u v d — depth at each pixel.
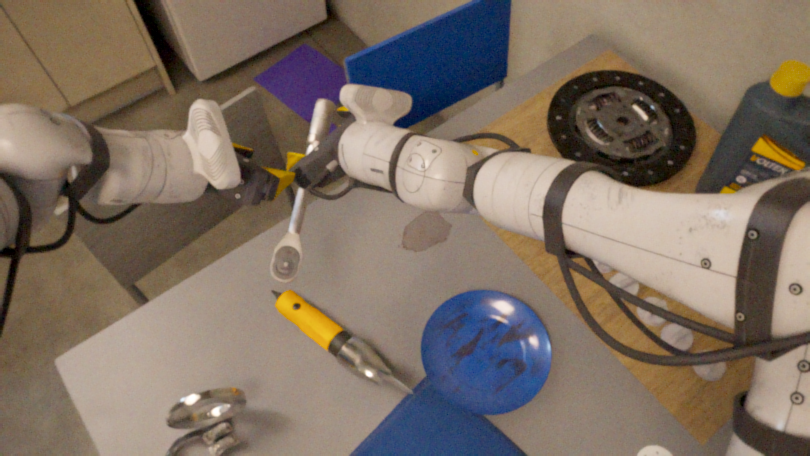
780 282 0.316
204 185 0.622
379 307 0.980
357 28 2.299
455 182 0.559
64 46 1.807
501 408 0.882
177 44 2.120
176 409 0.802
